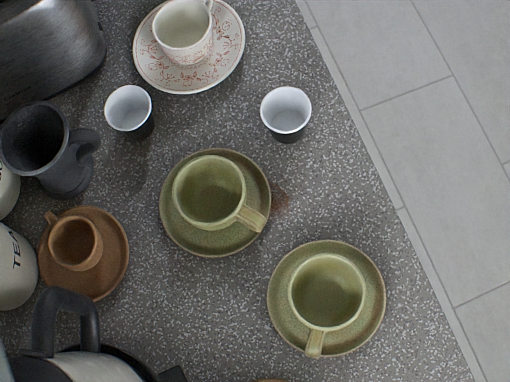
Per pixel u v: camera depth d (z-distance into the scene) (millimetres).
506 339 1634
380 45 1932
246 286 777
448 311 1661
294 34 899
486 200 1767
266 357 748
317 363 746
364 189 822
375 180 826
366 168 832
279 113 850
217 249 786
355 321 759
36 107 735
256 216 752
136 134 813
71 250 773
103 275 770
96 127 848
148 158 833
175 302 769
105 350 728
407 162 1804
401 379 740
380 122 1845
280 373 741
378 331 760
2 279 679
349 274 756
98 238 737
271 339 755
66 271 771
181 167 819
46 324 556
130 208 809
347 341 750
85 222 743
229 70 851
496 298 1673
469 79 1896
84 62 832
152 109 857
